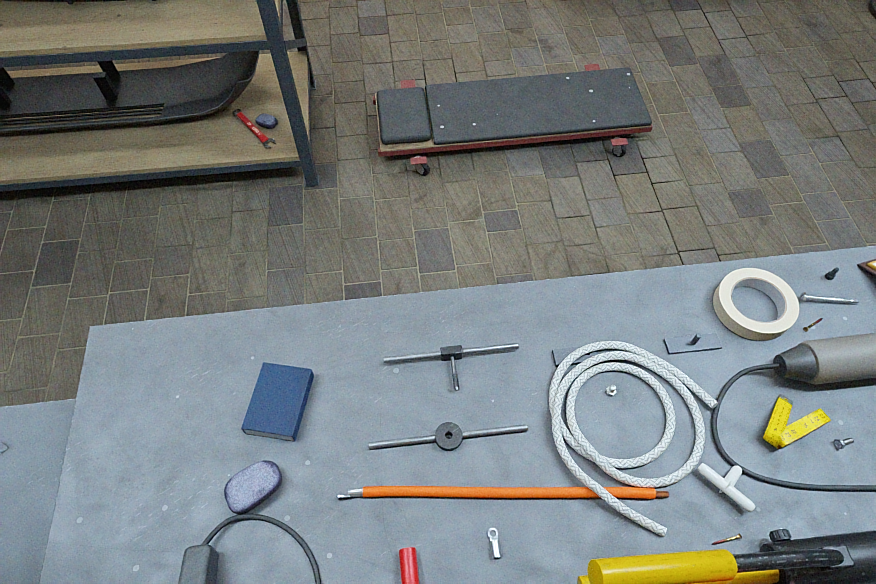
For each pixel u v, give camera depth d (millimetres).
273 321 968
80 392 909
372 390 909
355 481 842
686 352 937
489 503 826
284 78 1848
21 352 1920
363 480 842
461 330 959
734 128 2394
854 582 742
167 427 882
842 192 2230
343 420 885
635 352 924
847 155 2320
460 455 859
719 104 2464
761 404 896
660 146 2349
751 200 2214
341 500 829
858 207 2195
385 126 2235
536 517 817
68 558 795
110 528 813
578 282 1003
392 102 2297
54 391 1854
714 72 2555
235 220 2178
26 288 2037
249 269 2073
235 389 910
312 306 982
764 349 941
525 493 820
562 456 842
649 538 804
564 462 841
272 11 1666
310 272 2066
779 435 844
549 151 2340
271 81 2319
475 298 988
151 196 2233
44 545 879
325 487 838
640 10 2764
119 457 860
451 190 2244
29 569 864
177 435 876
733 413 889
